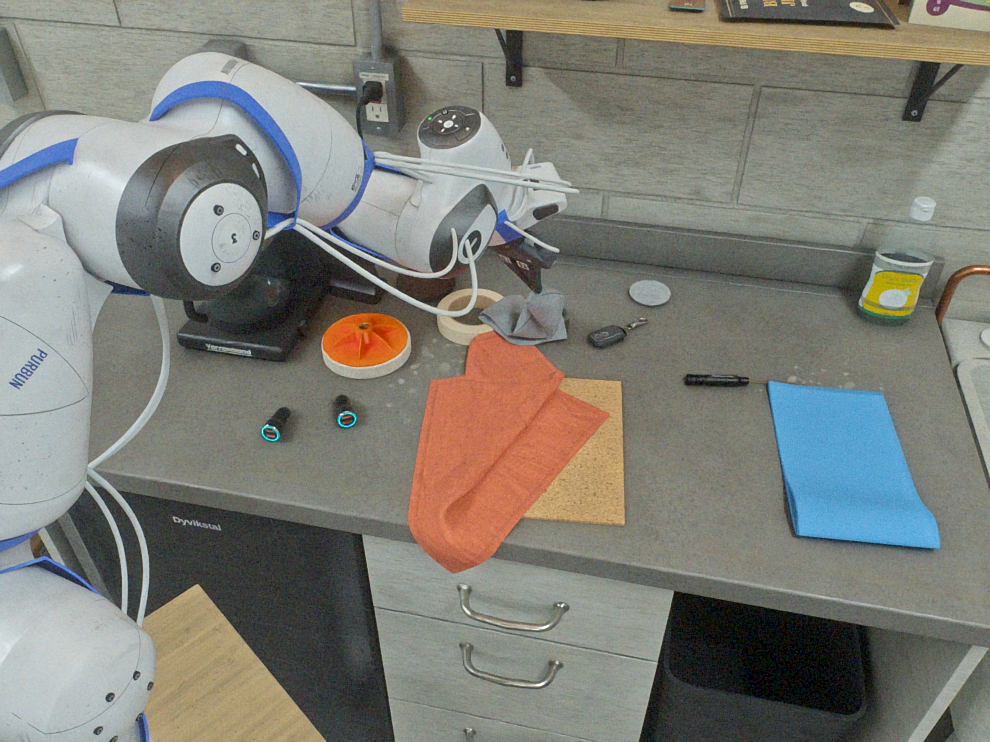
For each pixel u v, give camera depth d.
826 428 1.114
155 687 0.924
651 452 1.083
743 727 1.311
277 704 0.909
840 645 1.381
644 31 0.984
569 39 1.227
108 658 0.548
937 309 1.339
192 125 0.585
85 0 1.352
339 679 1.383
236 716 0.899
